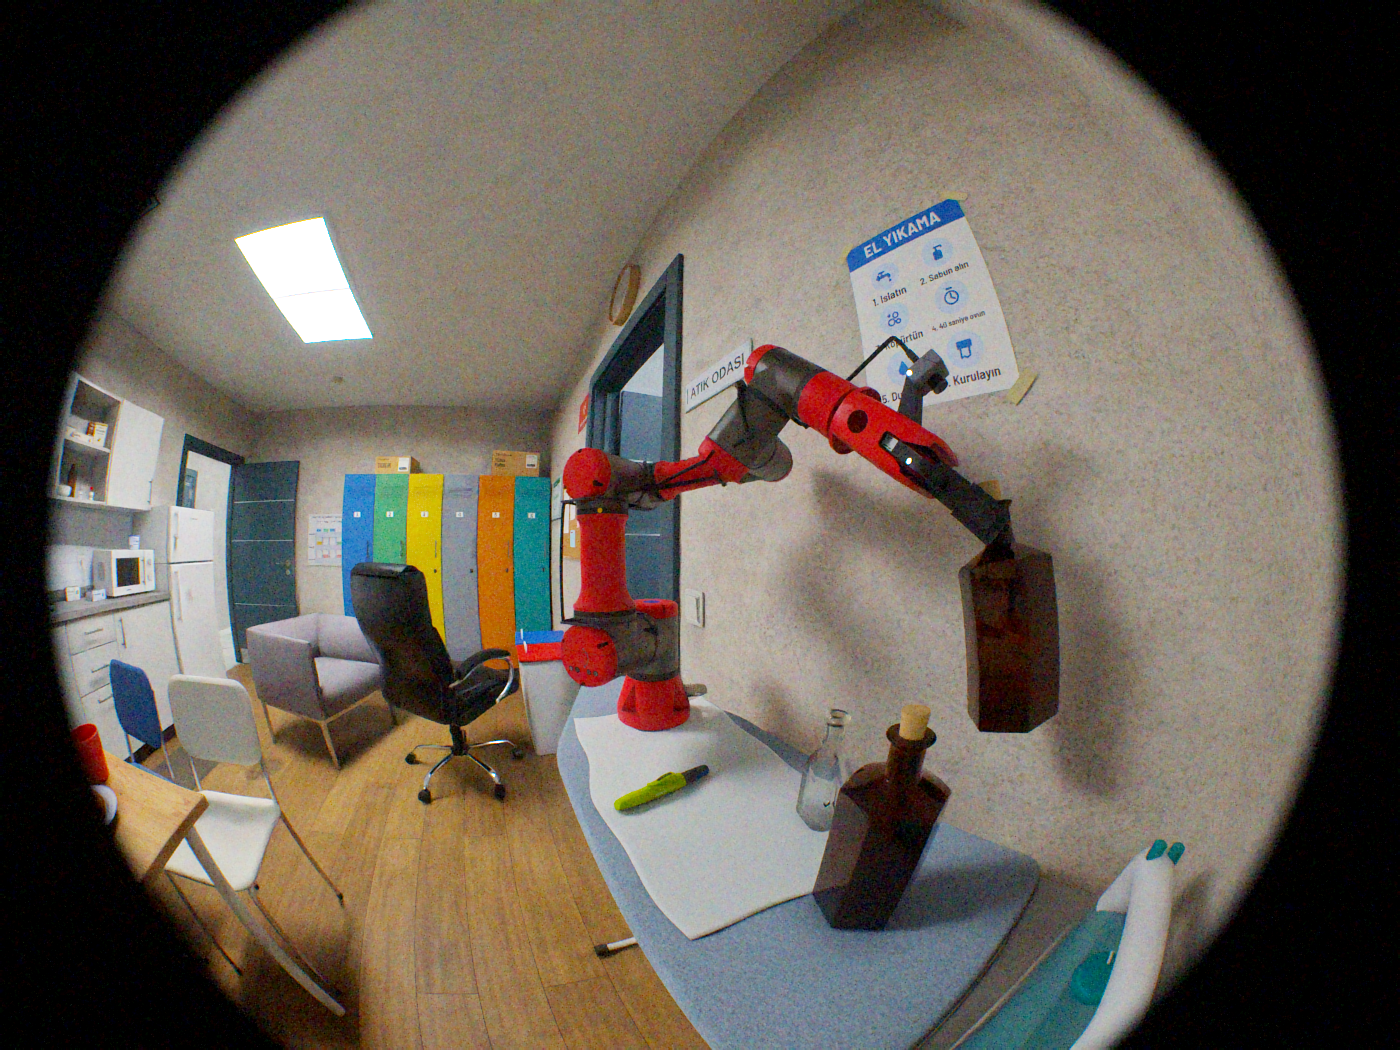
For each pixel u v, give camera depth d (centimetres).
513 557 300.1
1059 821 19.1
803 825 32.3
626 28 27.4
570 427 244.1
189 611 80.5
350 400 239.4
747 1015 10.7
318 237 64.0
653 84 51.2
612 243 133.6
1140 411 15.5
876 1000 9.9
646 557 192.0
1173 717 11.4
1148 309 11.3
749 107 57.8
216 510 201.6
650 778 42.6
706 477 51.6
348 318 129.7
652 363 212.0
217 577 205.2
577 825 125.8
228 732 35.7
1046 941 8.3
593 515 48.2
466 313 169.5
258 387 149.6
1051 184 14.1
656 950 17.0
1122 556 18.7
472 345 207.6
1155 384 13.3
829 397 32.2
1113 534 19.6
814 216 48.3
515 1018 32.4
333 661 146.0
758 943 17.5
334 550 249.2
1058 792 20.5
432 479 261.5
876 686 44.2
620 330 147.7
